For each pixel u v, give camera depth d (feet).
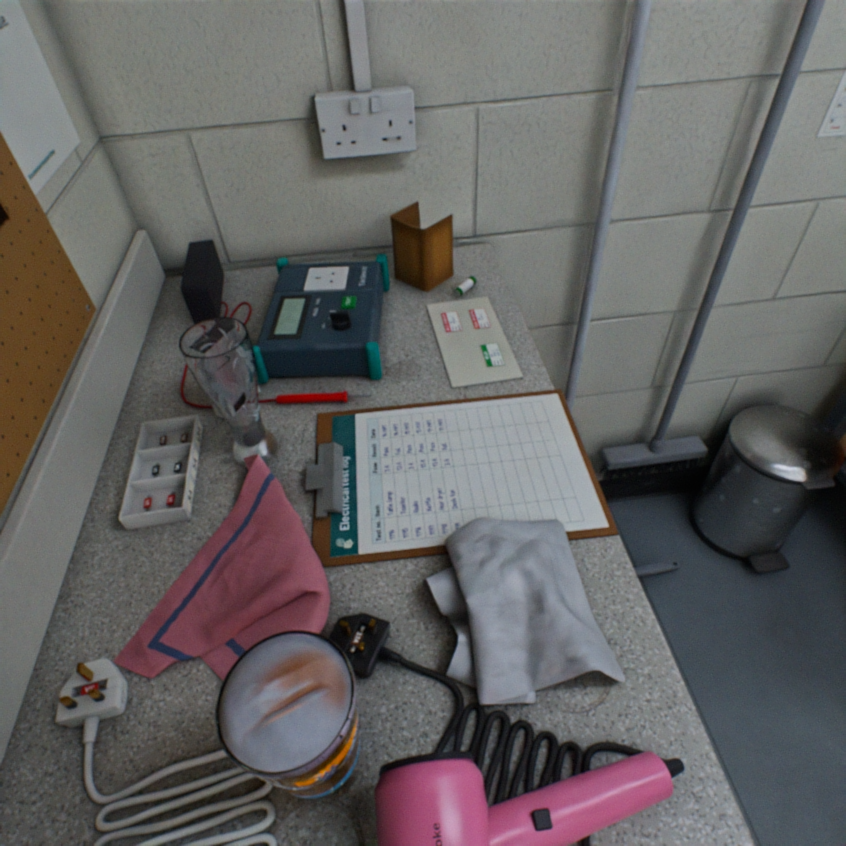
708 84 3.044
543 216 3.454
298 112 2.877
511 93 2.946
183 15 2.541
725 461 4.769
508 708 1.619
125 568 1.989
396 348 2.774
